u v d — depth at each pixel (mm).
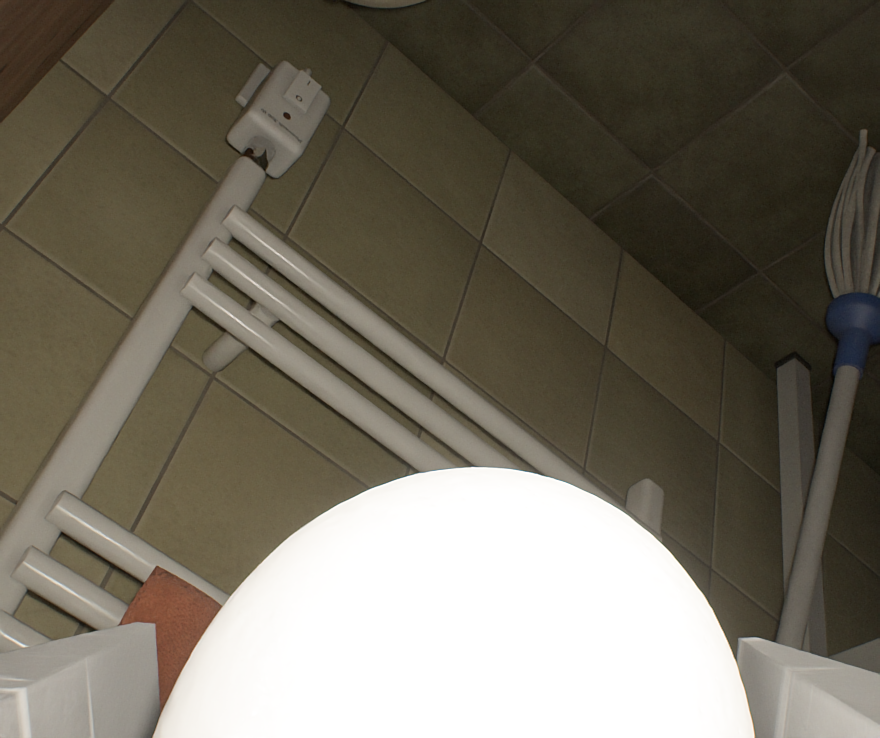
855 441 1696
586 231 1505
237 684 75
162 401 938
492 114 1453
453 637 71
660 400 1428
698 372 1521
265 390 1016
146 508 883
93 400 779
